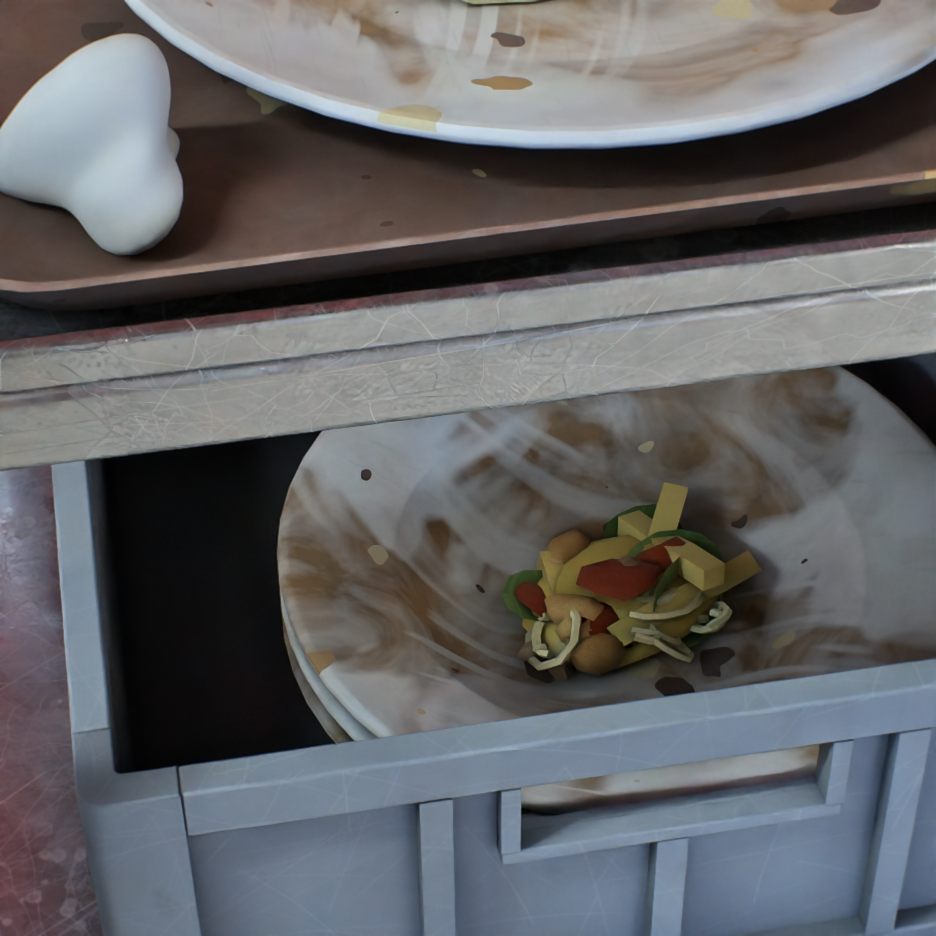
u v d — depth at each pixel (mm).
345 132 613
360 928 759
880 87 592
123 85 559
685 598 868
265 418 561
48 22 653
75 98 560
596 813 744
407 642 834
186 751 879
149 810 689
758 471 909
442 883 737
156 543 959
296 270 554
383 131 613
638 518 900
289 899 742
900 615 839
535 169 601
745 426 916
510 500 910
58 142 567
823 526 885
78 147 566
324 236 581
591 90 600
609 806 770
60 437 554
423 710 805
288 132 614
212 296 569
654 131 574
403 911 757
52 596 954
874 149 606
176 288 552
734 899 785
